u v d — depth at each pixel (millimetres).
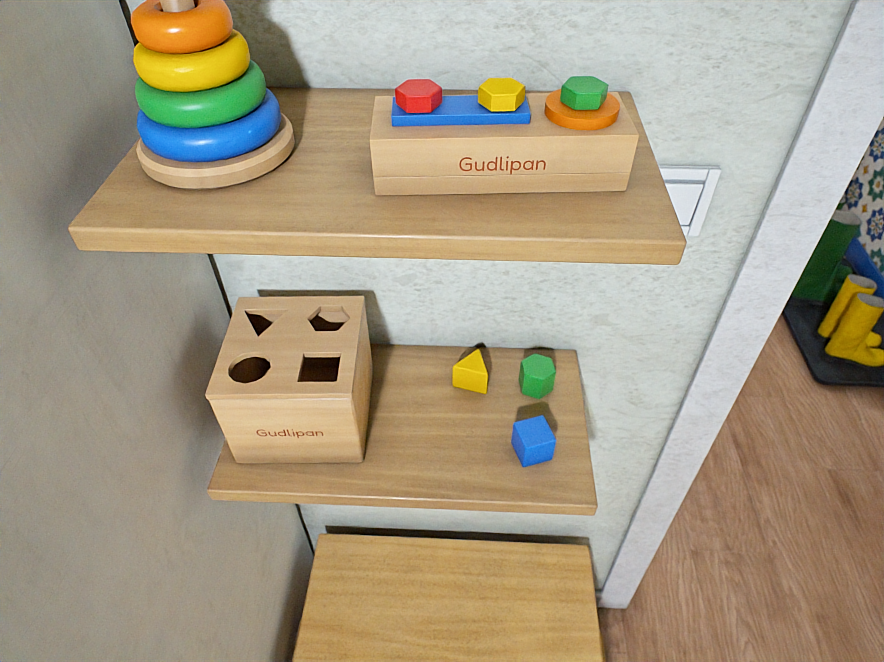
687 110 602
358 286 787
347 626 1074
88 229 444
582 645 1048
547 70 582
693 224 684
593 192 468
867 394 1880
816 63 565
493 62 579
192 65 429
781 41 553
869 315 1811
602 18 547
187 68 429
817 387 1901
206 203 463
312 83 602
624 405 928
